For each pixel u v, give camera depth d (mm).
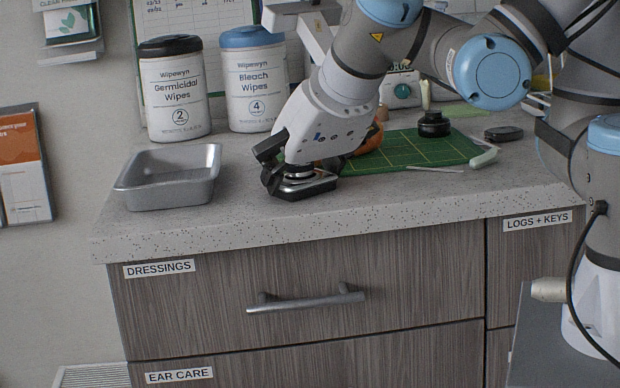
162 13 1357
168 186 893
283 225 851
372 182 942
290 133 819
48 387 1582
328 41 811
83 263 1507
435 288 930
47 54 1379
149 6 1351
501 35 598
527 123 1171
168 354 921
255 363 935
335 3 849
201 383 937
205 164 1079
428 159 1007
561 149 708
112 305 1539
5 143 1393
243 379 941
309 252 899
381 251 908
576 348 659
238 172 1045
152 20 1359
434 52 697
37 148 1403
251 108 1256
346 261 907
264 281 904
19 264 1494
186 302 903
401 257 913
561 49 612
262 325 921
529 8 592
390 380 962
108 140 1440
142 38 1367
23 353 1552
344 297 874
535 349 671
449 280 928
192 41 1233
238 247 854
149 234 839
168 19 1362
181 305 903
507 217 912
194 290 899
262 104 1254
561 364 639
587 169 644
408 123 1239
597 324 644
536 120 783
